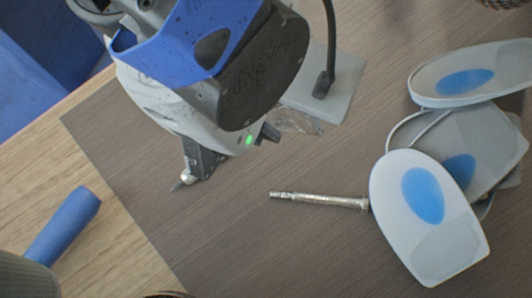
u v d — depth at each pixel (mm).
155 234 734
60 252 701
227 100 357
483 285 728
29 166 743
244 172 742
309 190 739
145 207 737
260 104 384
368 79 753
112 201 739
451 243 697
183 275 729
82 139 745
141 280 730
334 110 460
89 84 753
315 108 459
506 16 761
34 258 694
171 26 326
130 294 728
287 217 736
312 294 727
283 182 740
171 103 438
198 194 739
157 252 733
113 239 735
